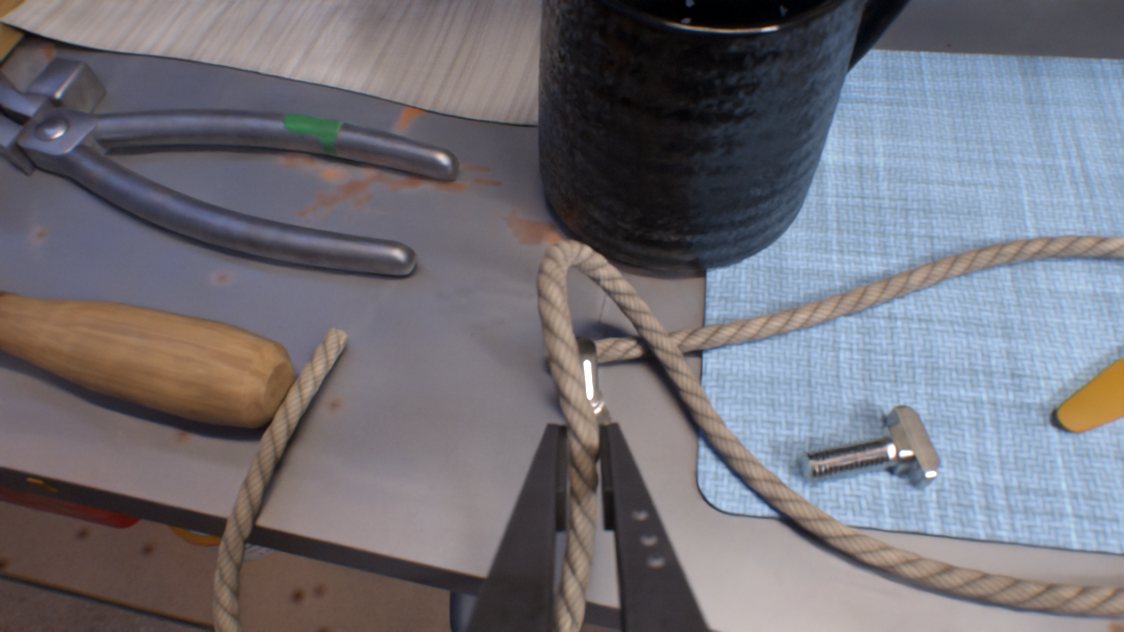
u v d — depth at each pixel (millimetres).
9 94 309
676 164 222
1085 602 200
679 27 190
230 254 283
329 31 340
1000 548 217
